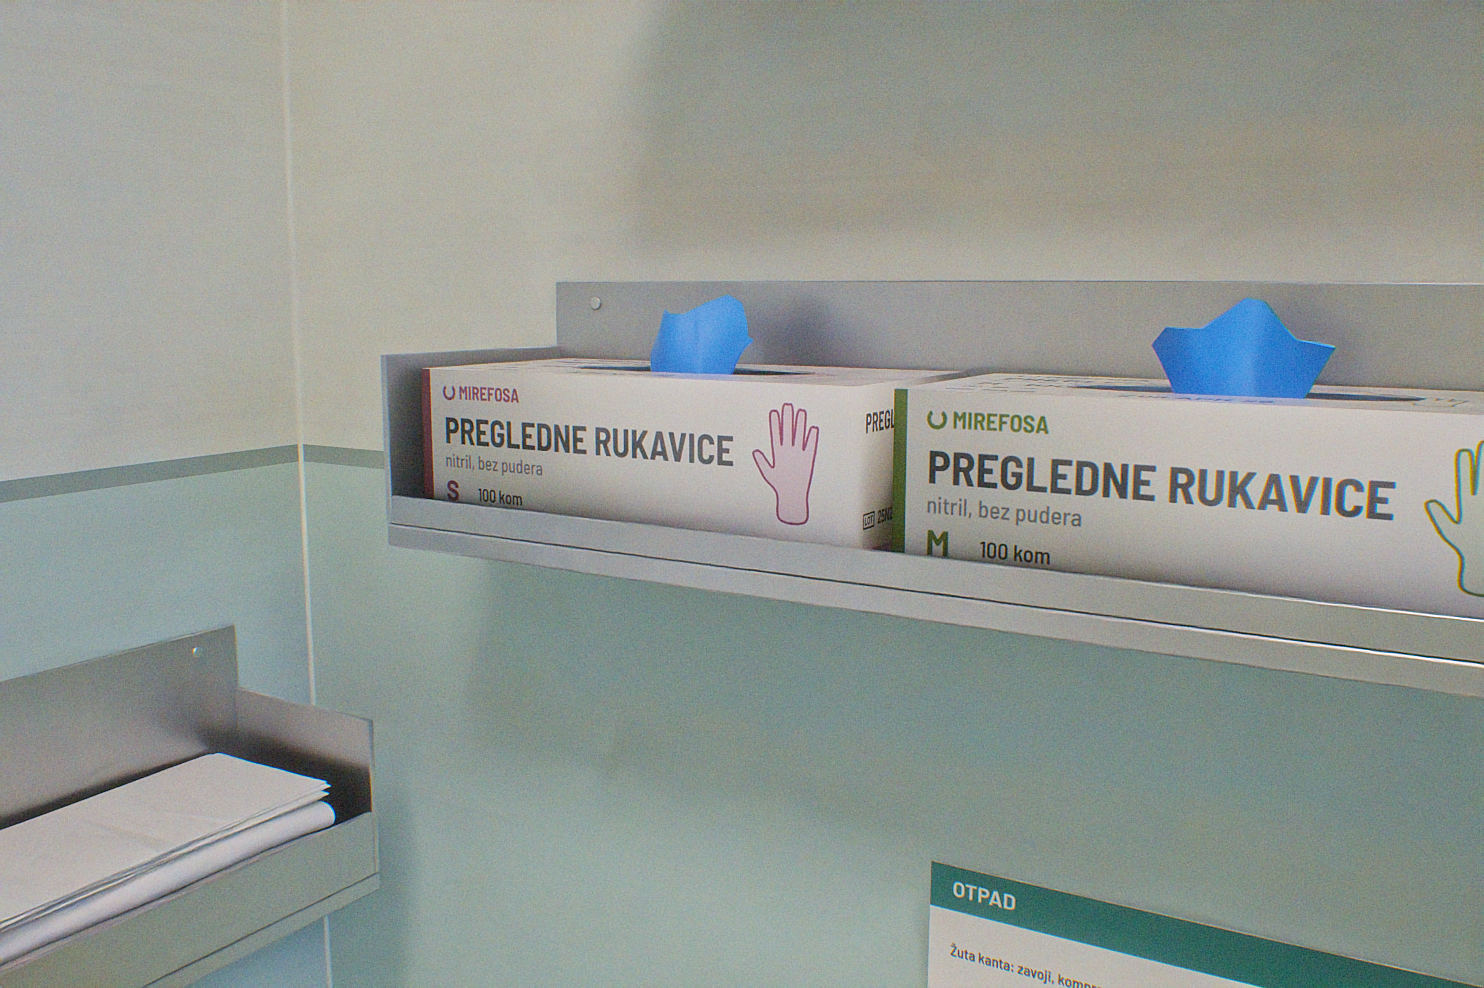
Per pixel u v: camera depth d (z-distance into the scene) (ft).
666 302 2.325
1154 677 1.964
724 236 2.264
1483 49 1.638
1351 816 1.838
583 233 2.422
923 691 2.170
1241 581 1.462
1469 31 1.644
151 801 2.446
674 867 2.493
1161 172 1.869
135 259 2.517
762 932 2.403
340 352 2.800
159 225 2.556
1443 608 1.358
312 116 2.759
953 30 2.004
